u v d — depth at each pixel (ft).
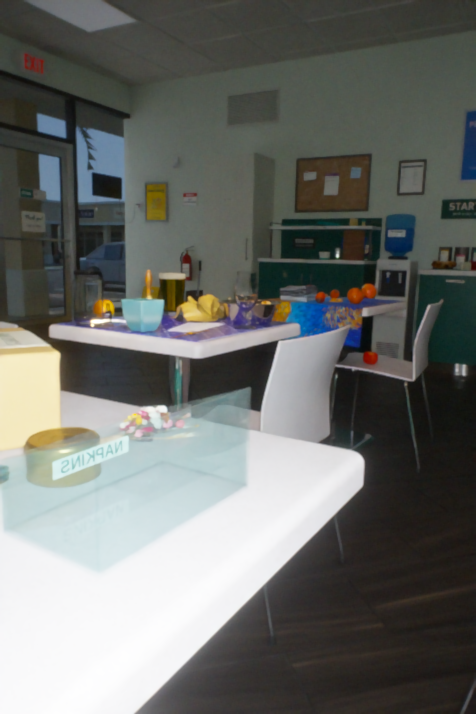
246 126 20.020
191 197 21.540
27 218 18.907
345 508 7.340
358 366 9.081
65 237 20.361
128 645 1.055
